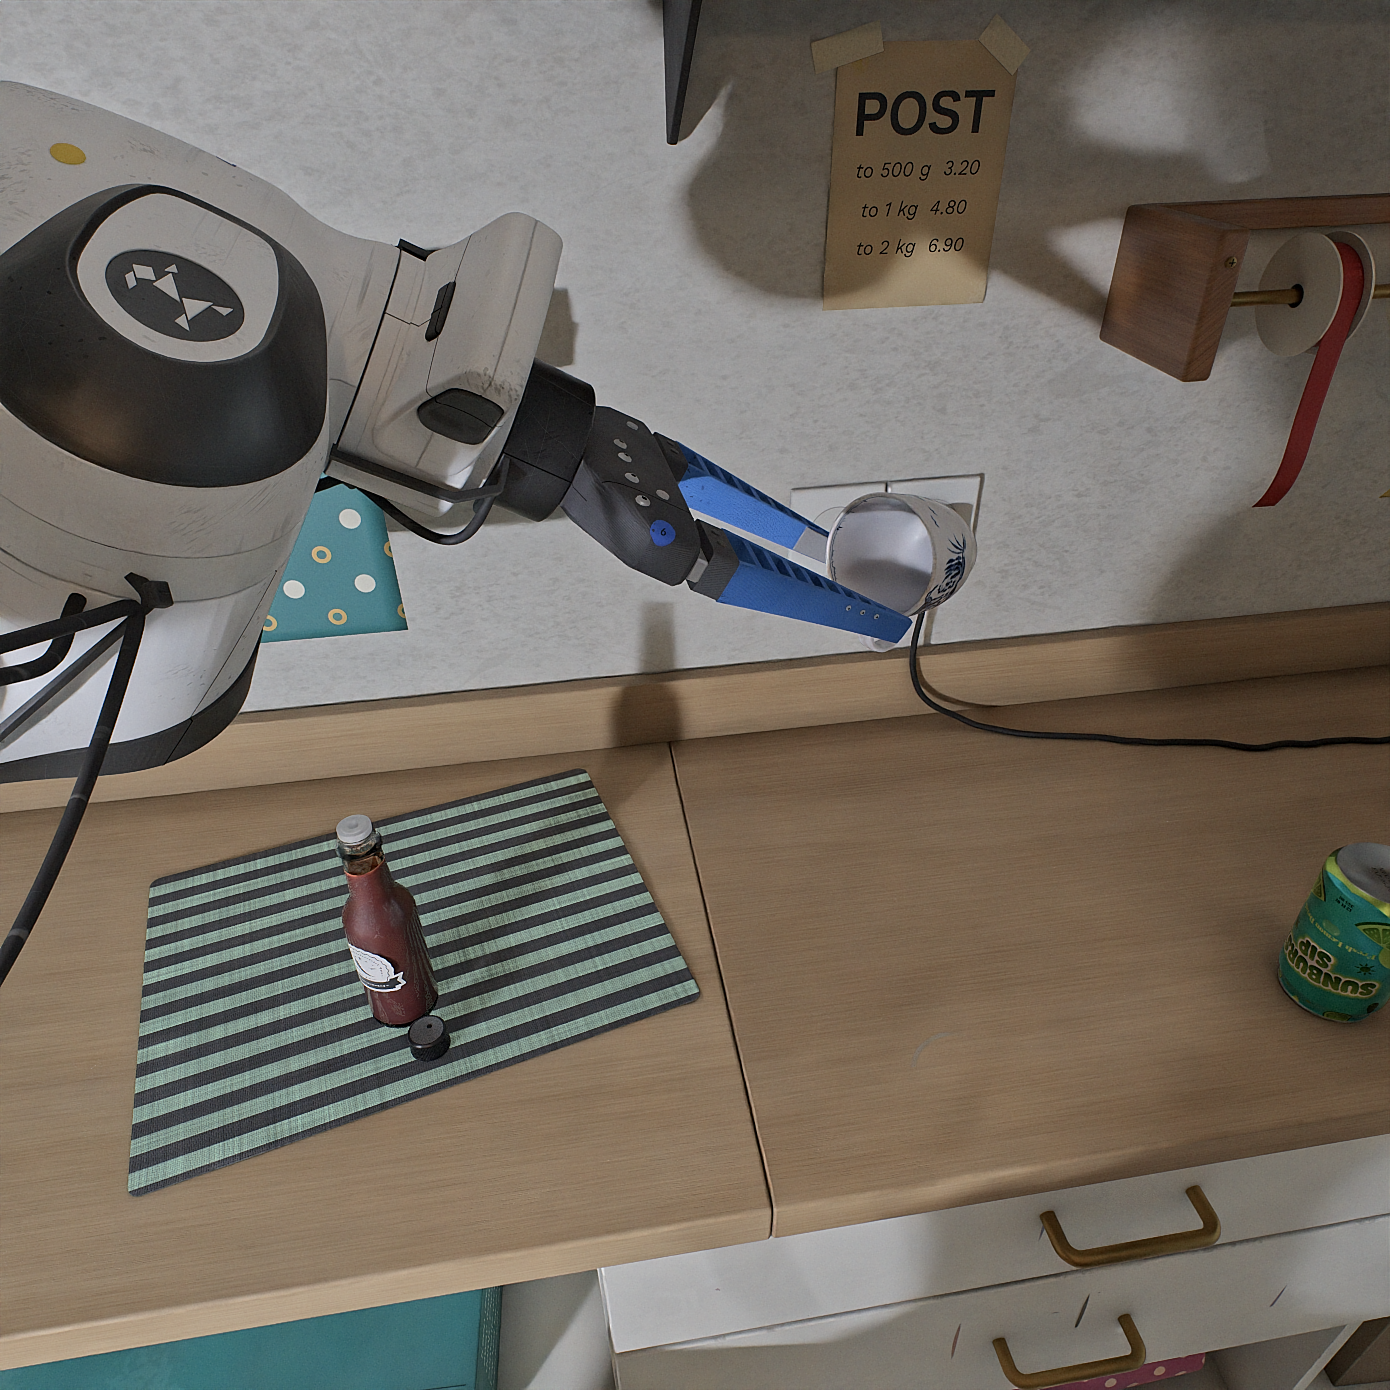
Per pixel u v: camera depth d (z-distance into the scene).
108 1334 0.520
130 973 0.706
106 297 0.238
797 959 0.706
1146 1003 0.669
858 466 0.817
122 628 0.265
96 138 0.291
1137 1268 0.744
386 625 0.645
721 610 0.877
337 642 0.835
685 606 0.869
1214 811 0.831
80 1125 0.607
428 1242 0.544
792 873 0.778
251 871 0.789
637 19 0.617
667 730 0.918
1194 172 0.723
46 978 0.703
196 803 0.863
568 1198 0.563
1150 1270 0.750
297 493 0.277
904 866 0.783
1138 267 0.720
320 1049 0.648
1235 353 0.812
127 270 0.246
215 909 0.754
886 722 0.947
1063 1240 0.648
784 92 0.652
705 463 0.479
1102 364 0.799
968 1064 0.632
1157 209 0.703
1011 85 0.670
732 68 0.640
